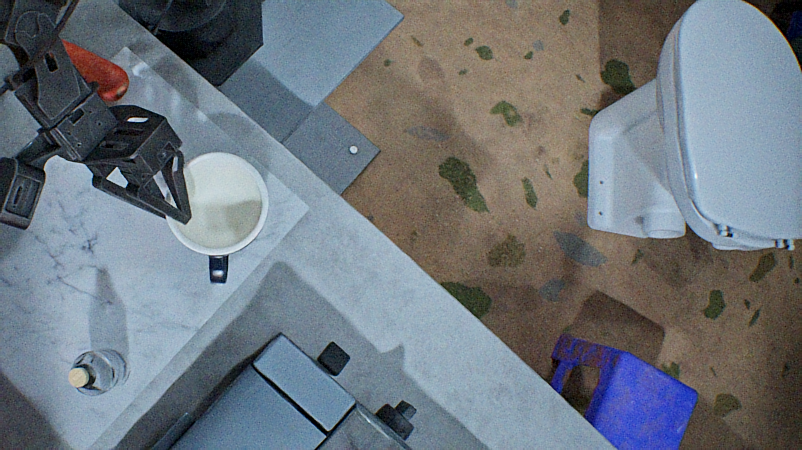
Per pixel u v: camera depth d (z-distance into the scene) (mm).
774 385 1228
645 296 1290
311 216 550
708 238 883
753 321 1266
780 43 889
